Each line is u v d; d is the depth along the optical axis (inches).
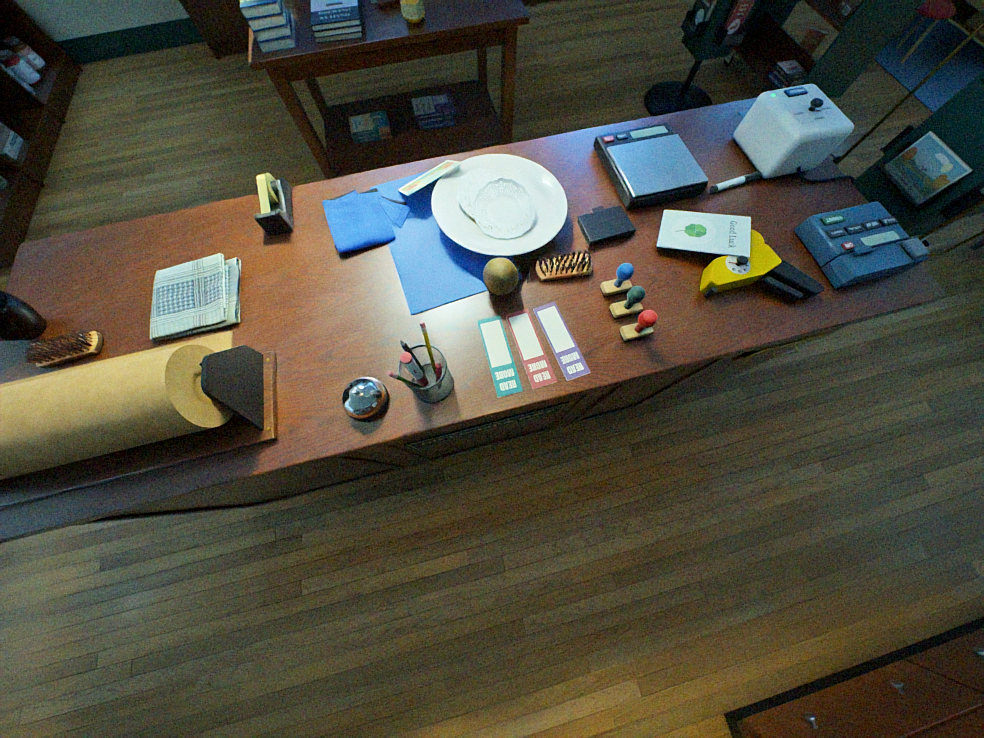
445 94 75.45
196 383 19.71
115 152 86.42
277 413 23.79
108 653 48.16
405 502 55.06
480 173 28.40
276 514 54.67
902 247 25.87
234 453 22.83
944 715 34.66
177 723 45.25
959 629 47.04
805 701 41.27
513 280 24.56
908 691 38.54
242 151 85.56
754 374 62.01
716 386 61.31
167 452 22.38
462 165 29.55
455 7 54.68
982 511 53.07
